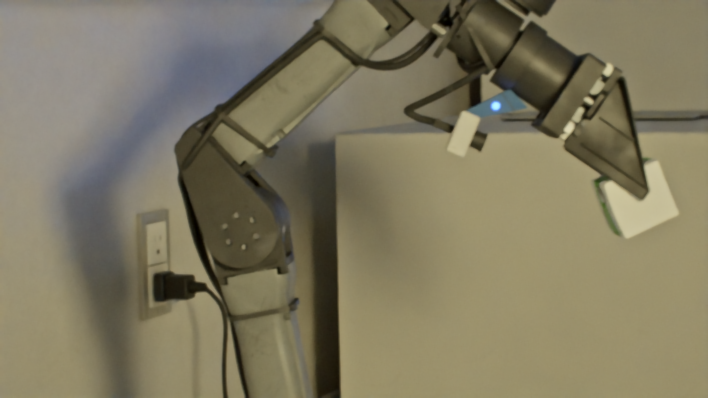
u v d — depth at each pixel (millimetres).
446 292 2354
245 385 1608
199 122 1538
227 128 1538
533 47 1513
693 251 2237
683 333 2250
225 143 1538
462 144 1529
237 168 1541
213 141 1540
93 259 1988
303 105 1537
